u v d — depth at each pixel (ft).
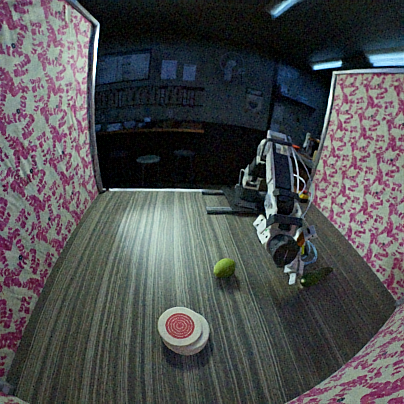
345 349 0.666
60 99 1.104
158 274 1.460
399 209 1.079
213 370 0.726
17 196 0.758
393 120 0.994
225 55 5.219
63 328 0.727
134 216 2.182
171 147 7.522
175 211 2.391
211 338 0.962
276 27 2.977
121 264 1.477
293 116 7.129
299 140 7.956
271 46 4.499
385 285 1.113
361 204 1.792
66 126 1.366
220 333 1.003
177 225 2.131
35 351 0.455
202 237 1.986
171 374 0.675
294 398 0.455
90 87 1.620
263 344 0.896
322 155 2.698
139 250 1.685
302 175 4.171
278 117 7.131
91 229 1.818
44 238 1.110
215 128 7.266
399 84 0.713
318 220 2.527
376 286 1.157
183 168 8.214
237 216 2.432
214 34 4.409
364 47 1.814
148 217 2.202
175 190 2.955
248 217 2.435
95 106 5.583
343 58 2.998
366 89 1.272
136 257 1.594
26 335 0.510
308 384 0.519
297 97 6.243
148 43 4.466
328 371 0.557
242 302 1.266
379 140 1.315
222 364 0.769
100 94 5.335
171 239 1.901
